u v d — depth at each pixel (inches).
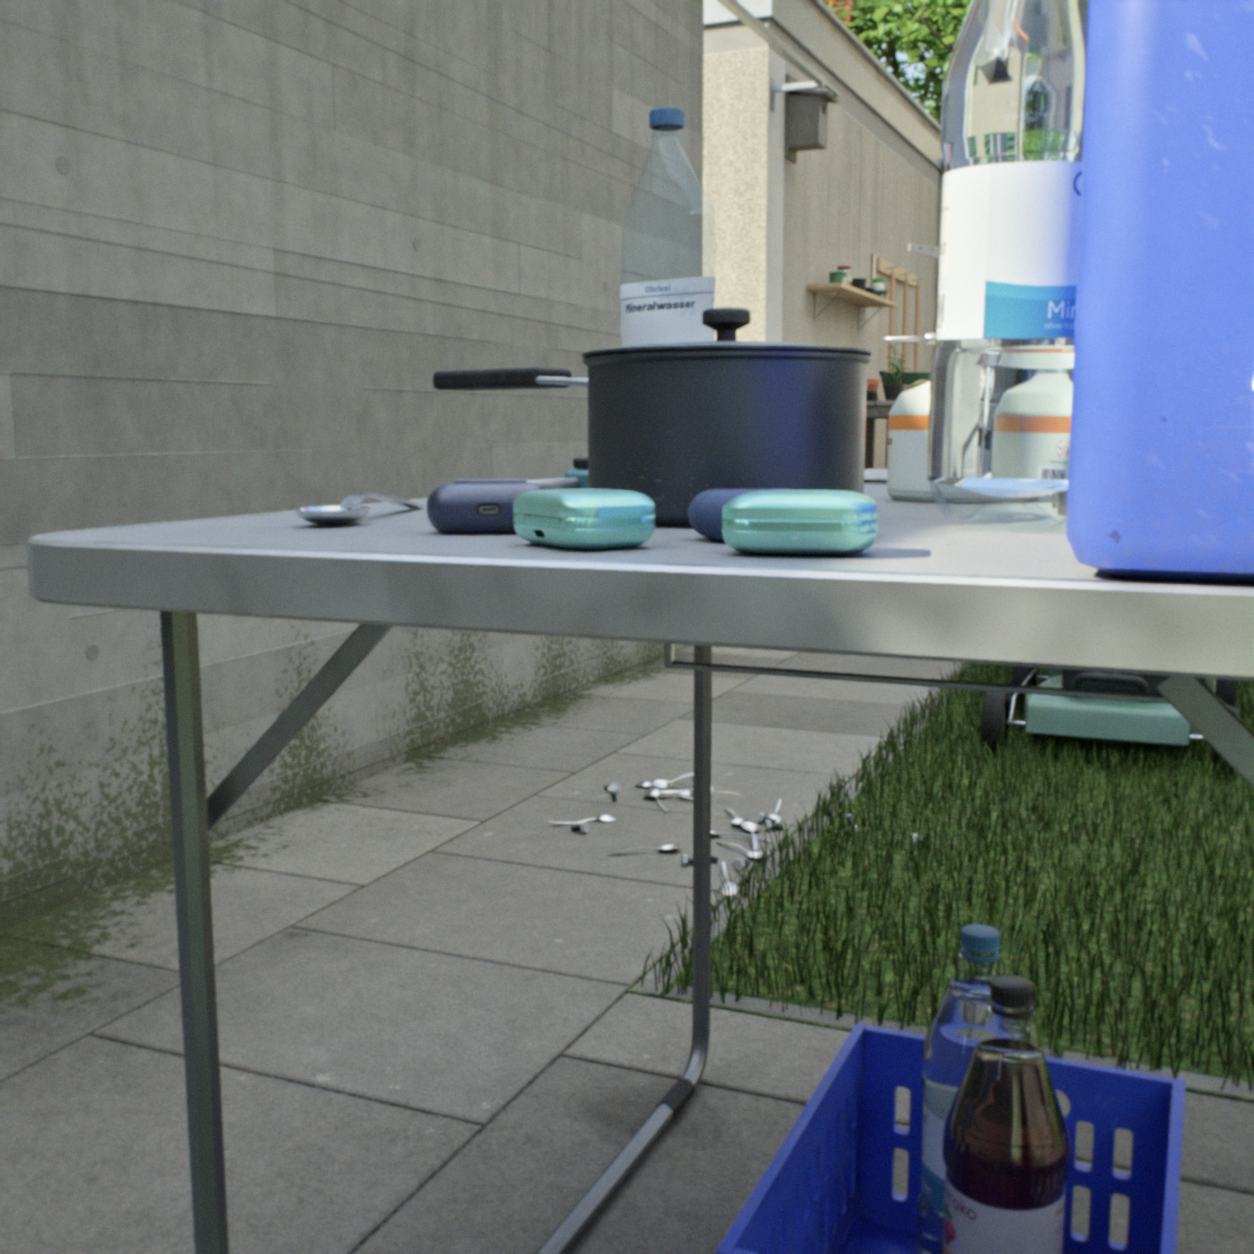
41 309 80.48
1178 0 16.48
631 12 155.11
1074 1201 51.78
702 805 59.37
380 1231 49.97
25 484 80.06
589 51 145.73
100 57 83.50
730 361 27.09
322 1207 51.57
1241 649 17.26
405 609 22.22
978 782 112.74
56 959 75.80
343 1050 64.54
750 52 223.18
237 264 96.05
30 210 79.32
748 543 21.55
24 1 78.13
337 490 108.42
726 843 95.35
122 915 82.66
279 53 99.01
